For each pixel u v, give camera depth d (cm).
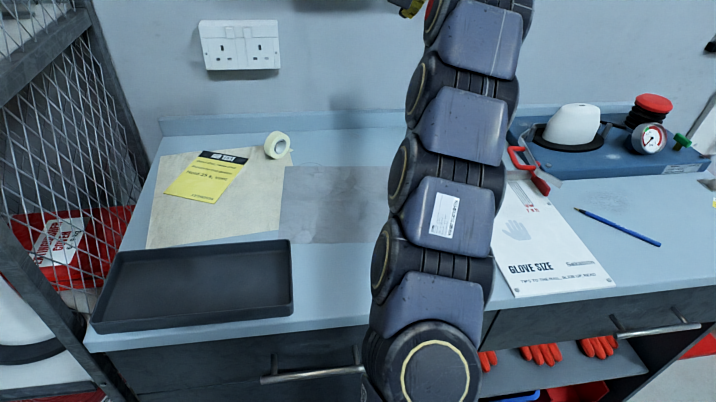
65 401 99.0
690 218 73.6
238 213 69.5
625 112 102.0
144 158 89.3
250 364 62.6
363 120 92.4
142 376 60.4
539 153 83.0
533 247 65.5
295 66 83.6
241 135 89.2
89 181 94.7
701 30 91.6
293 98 88.3
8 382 65.1
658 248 67.3
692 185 81.6
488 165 23.4
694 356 146.8
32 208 97.4
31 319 67.2
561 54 90.6
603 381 114.9
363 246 65.0
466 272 22.1
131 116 85.5
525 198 75.2
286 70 83.9
